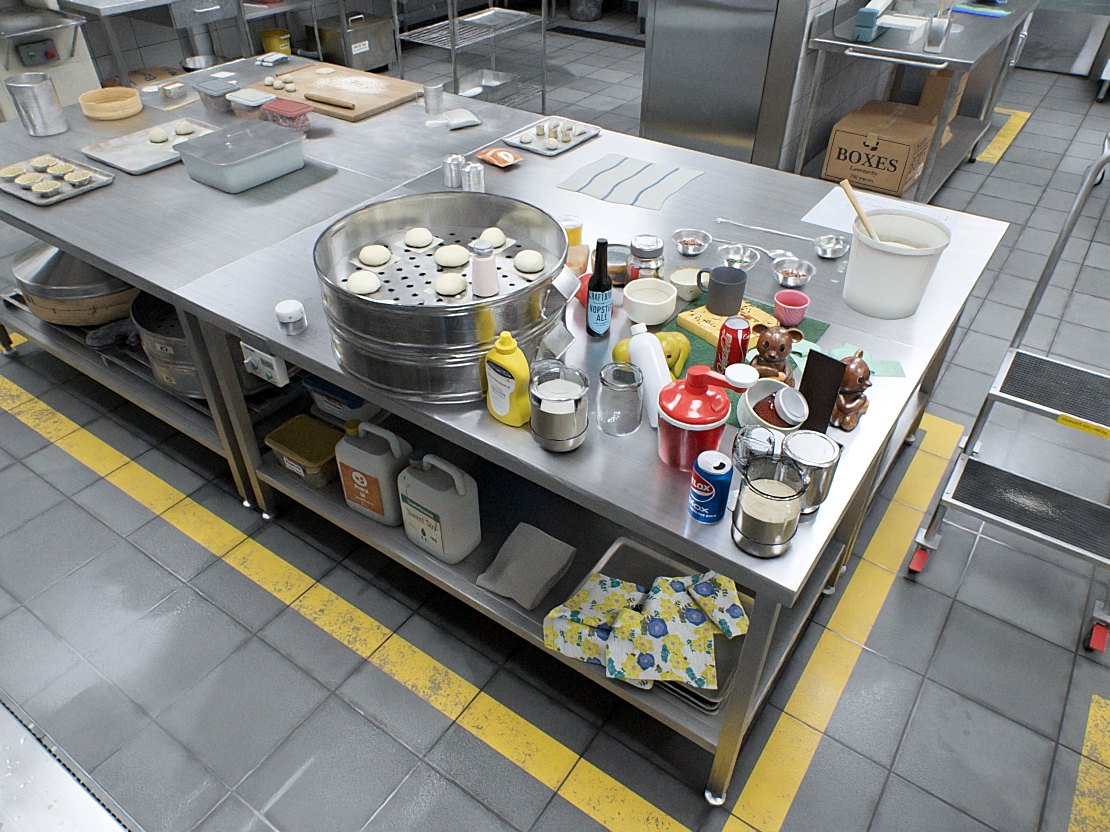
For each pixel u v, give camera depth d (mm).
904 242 1894
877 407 1584
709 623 1816
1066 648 2085
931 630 2126
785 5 3433
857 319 1843
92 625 2131
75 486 2548
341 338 1575
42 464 2629
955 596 2215
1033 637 2111
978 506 2101
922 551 2230
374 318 1473
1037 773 1824
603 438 1506
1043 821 1740
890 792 1786
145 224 2222
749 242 2151
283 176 2498
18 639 2097
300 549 2341
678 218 2269
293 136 2485
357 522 2126
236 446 2322
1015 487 2158
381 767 1825
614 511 1380
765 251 2085
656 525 1334
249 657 2053
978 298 3494
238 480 2396
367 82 3190
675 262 2061
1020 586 2244
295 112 2738
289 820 1733
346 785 1793
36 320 2913
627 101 5640
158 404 2526
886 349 1746
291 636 2103
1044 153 4849
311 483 2240
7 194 2374
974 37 3541
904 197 3755
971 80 4714
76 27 4103
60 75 4266
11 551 2334
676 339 1589
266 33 5781
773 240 2161
